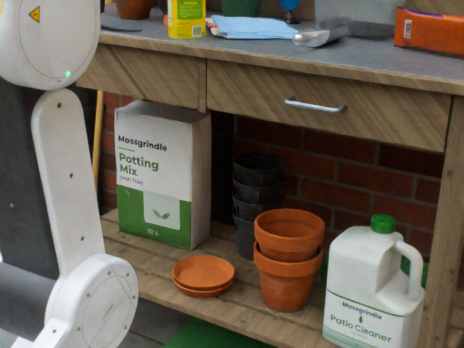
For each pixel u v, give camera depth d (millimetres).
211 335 1794
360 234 1317
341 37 1333
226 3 1511
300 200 1989
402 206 1826
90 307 914
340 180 1900
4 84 789
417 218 1814
